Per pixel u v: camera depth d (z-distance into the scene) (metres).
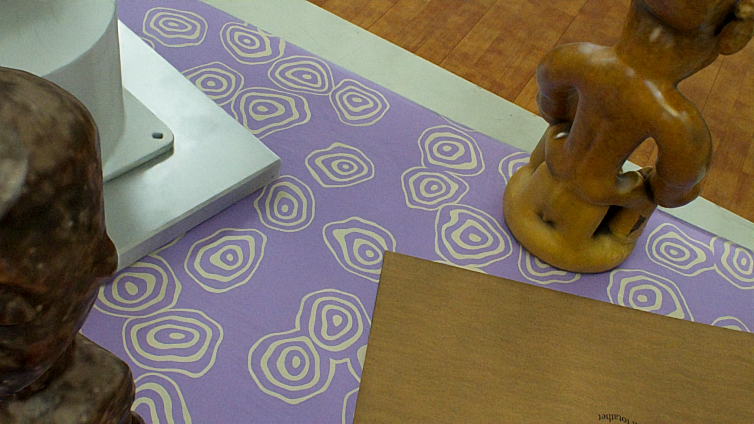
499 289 0.391
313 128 0.447
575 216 0.386
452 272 0.393
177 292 0.360
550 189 0.387
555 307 0.390
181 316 0.352
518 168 0.457
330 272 0.383
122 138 0.388
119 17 0.479
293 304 0.367
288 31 0.502
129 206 0.368
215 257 0.376
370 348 0.355
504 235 0.421
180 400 0.326
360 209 0.414
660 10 0.307
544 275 0.408
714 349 0.391
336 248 0.394
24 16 0.312
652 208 0.387
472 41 1.922
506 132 0.477
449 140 0.461
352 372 0.350
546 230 0.403
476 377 0.356
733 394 0.375
